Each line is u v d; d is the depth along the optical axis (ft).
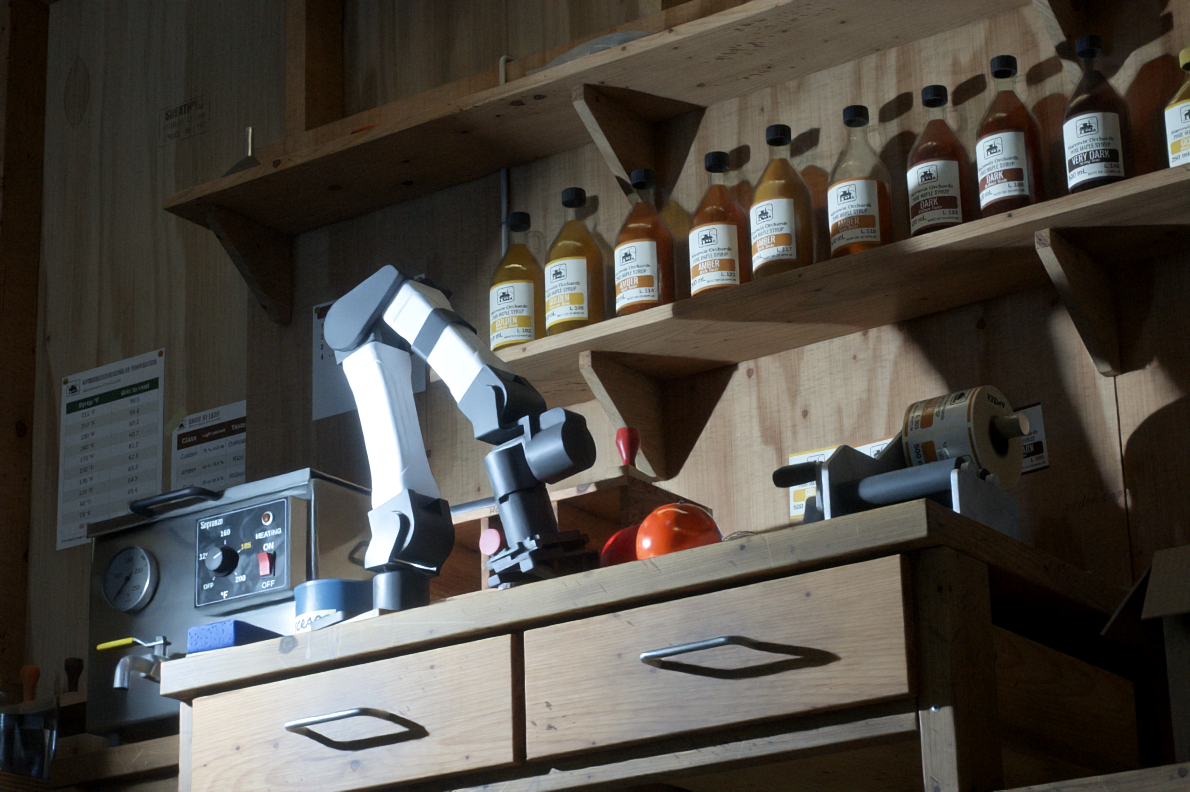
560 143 12.619
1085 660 10.244
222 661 10.246
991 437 10.357
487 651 9.612
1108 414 10.813
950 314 11.330
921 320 11.401
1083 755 9.574
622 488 10.729
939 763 8.586
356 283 13.236
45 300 14.953
